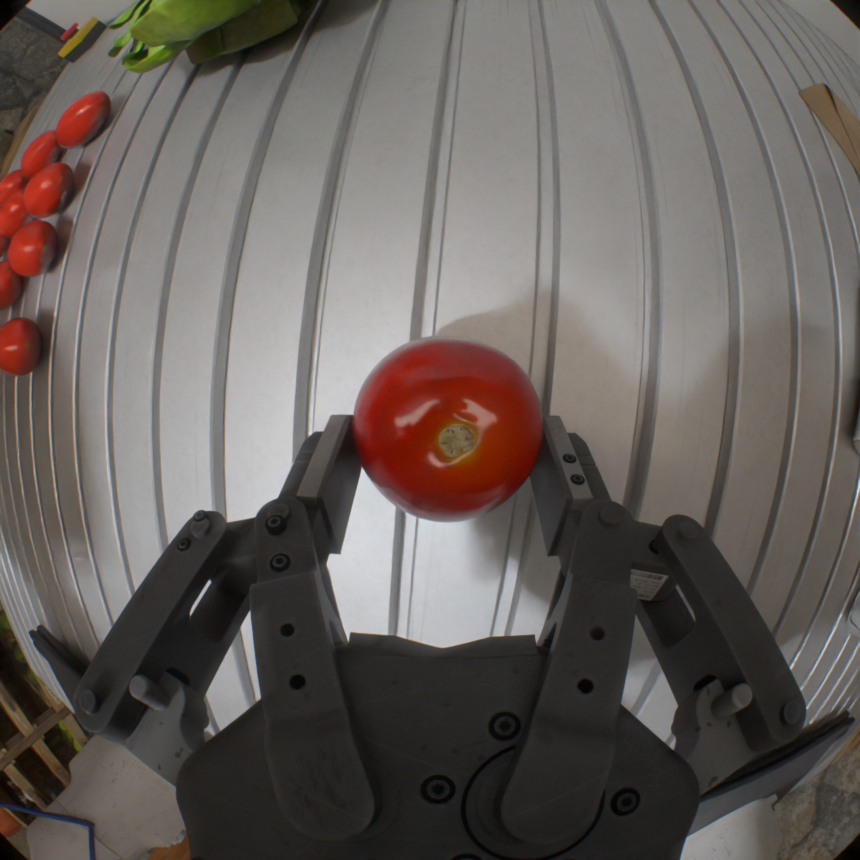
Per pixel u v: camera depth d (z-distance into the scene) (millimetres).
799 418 139
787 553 147
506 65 135
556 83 134
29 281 191
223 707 206
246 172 158
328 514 85
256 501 177
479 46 134
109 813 105
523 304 152
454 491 87
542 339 165
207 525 70
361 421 90
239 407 172
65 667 201
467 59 137
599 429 155
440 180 160
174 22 66
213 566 67
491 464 86
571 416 155
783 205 124
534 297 152
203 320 170
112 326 181
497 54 134
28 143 184
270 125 160
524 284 151
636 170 137
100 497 195
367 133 149
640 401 162
